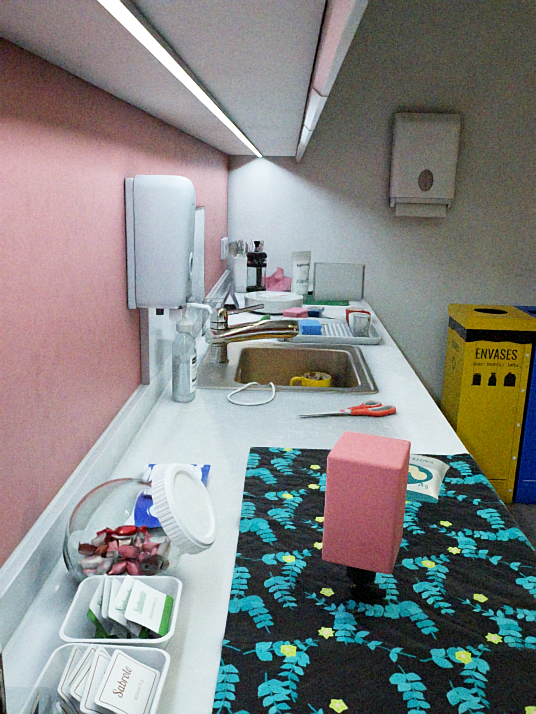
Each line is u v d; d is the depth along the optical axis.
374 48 2.911
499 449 2.890
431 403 1.462
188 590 0.765
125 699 0.523
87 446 0.978
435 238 3.106
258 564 0.819
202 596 0.754
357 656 0.660
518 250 3.110
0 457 0.675
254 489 1.022
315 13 0.520
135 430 1.214
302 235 3.119
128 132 1.160
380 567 0.704
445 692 0.619
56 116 0.803
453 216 3.080
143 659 0.584
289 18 0.538
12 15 0.555
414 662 0.656
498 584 0.792
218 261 2.762
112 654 0.585
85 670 0.540
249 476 1.067
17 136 0.690
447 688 0.624
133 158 1.204
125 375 1.199
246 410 1.382
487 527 0.926
